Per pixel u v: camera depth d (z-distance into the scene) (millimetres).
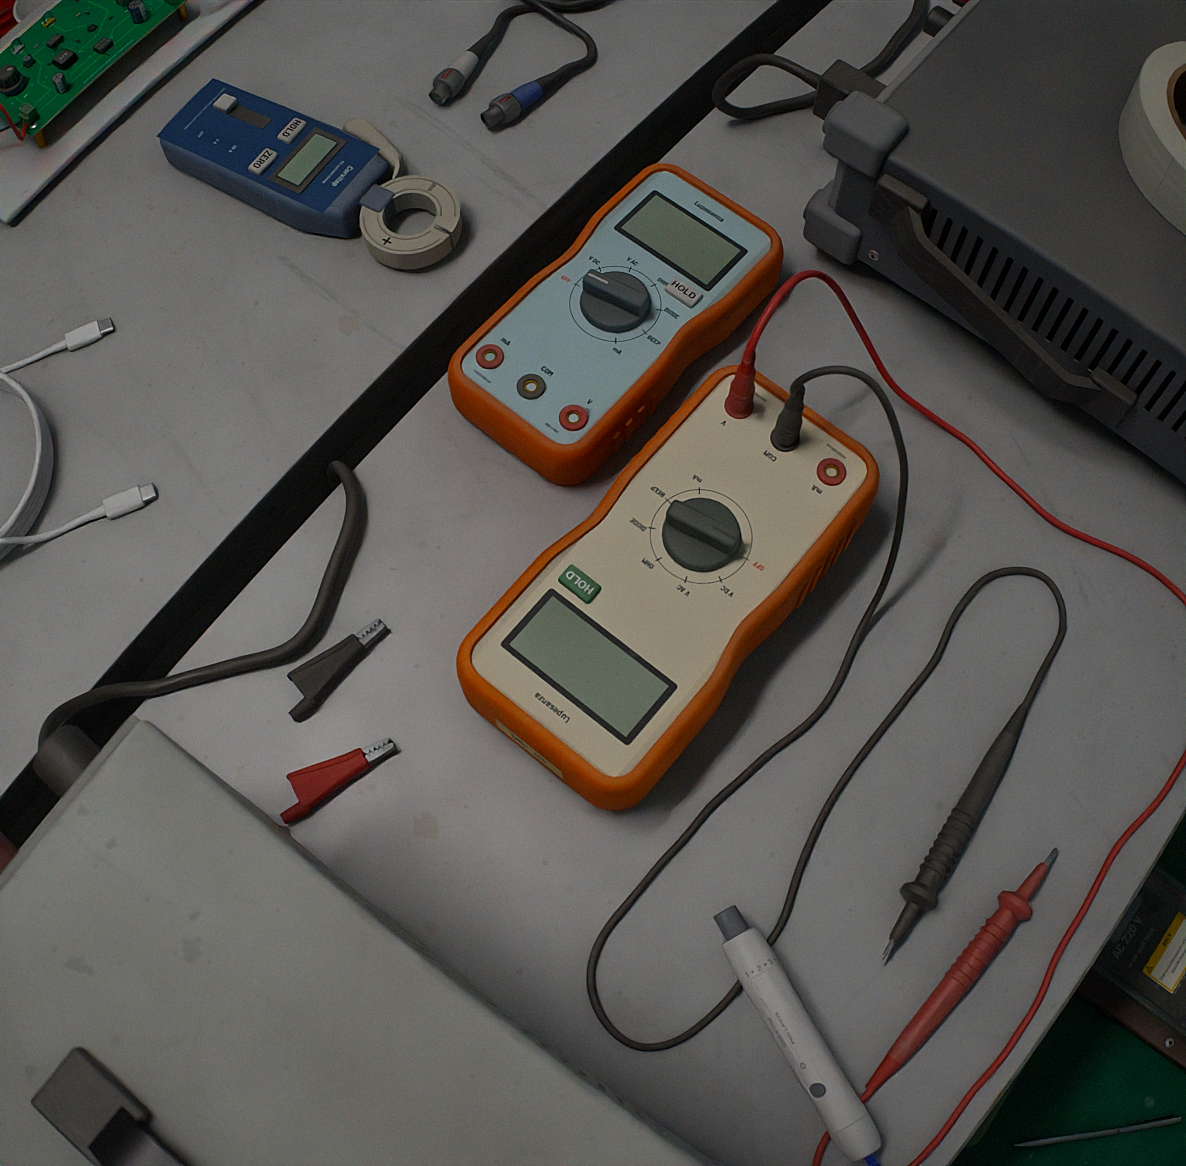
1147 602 563
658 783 535
